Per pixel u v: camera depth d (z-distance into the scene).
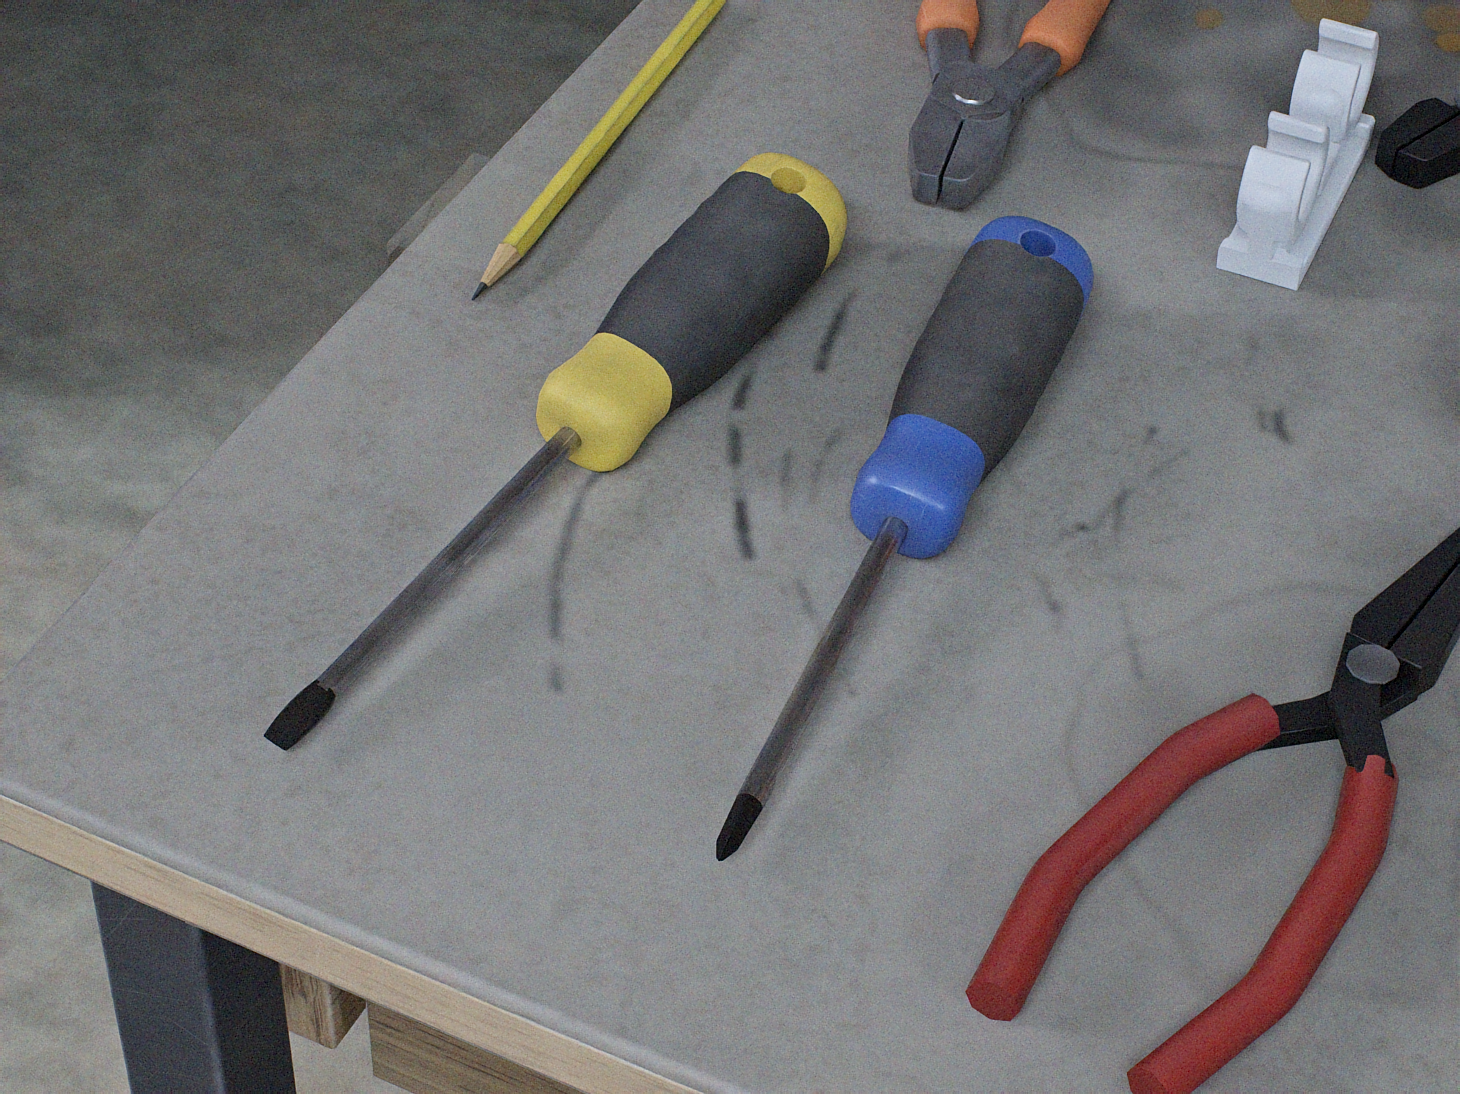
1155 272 0.781
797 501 0.714
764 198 0.748
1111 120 0.830
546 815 0.641
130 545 0.698
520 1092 0.769
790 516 0.711
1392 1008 0.610
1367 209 0.804
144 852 0.634
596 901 0.625
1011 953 0.603
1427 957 0.620
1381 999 0.612
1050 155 0.817
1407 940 0.623
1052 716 0.666
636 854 0.634
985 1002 0.603
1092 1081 0.595
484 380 0.743
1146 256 0.786
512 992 0.607
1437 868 0.637
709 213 0.744
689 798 0.646
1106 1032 0.604
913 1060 0.598
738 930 0.620
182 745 0.653
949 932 0.621
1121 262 0.784
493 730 0.659
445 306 0.763
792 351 0.754
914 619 0.687
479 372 0.745
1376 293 0.778
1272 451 0.732
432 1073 0.782
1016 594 0.694
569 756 0.654
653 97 0.831
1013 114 0.816
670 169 0.808
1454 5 0.877
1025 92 0.821
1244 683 0.675
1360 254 0.790
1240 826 0.644
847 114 0.828
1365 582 0.700
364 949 0.618
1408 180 0.810
